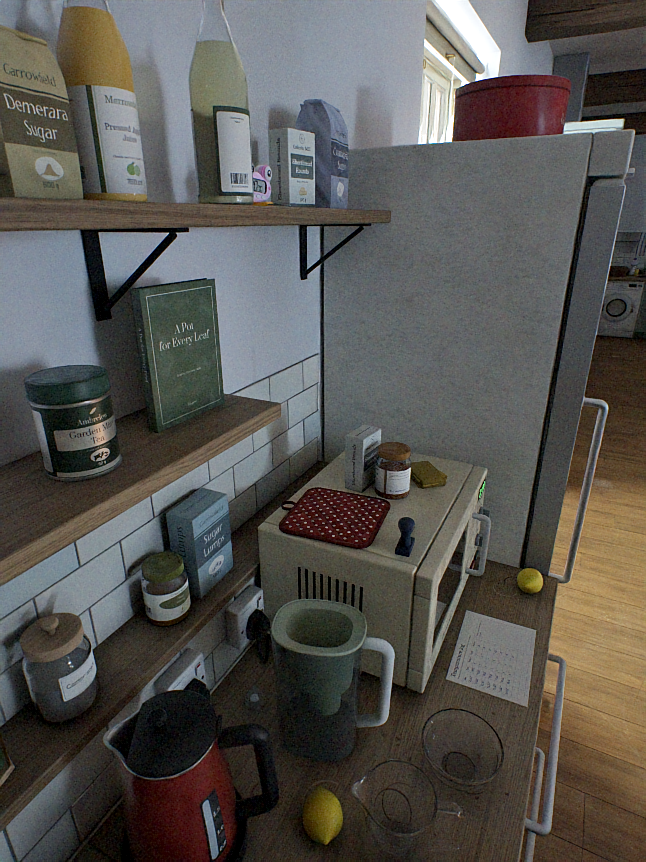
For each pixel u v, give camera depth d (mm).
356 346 1330
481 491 1197
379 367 1320
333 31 1172
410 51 1584
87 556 786
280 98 1038
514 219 1068
